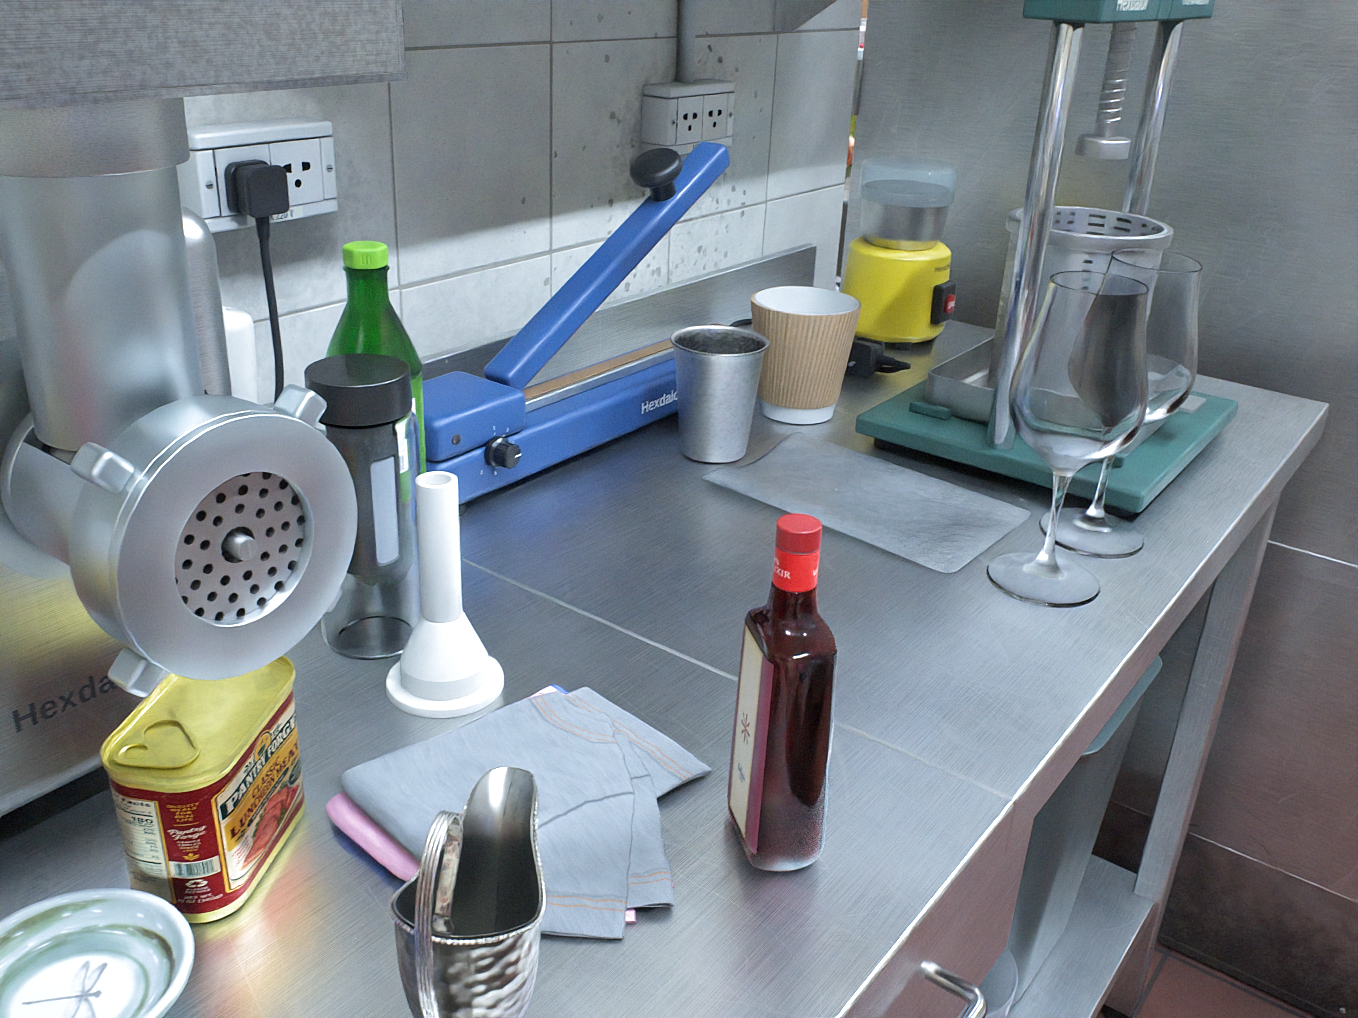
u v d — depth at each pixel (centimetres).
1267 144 134.2
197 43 38.7
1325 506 142.4
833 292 116.4
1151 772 167.0
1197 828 165.4
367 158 101.0
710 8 131.9
